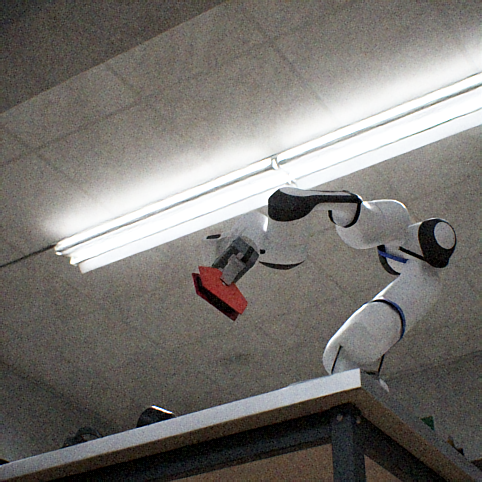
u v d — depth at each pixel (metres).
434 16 3.471
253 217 2.138
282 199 2.049
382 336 2.044
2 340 5.516
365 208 2.197
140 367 5.803
